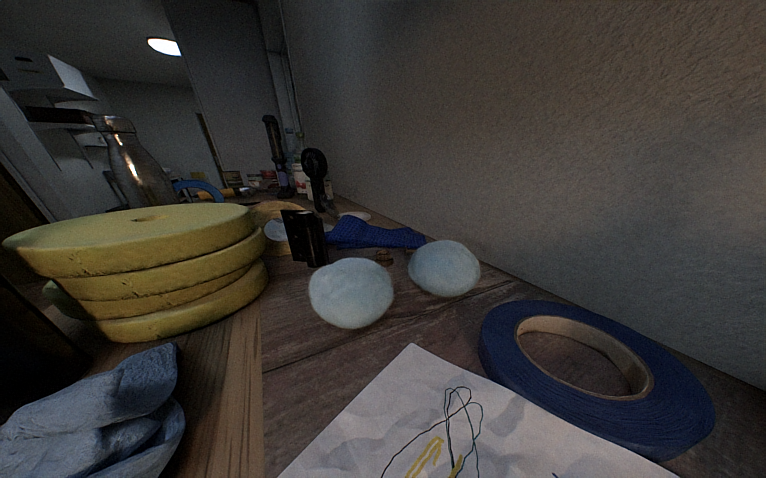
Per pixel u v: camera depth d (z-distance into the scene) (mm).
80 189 2624
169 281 186
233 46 1713
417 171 465
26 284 1782
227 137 1927
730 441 134
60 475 91
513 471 121
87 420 98
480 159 327
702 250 174
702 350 187
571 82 218
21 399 148
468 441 134
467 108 325
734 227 160
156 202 418
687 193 174
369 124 597
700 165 166
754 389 165
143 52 2670
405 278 313
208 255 200
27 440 102
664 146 178
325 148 1020
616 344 180
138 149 392
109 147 375
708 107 157
